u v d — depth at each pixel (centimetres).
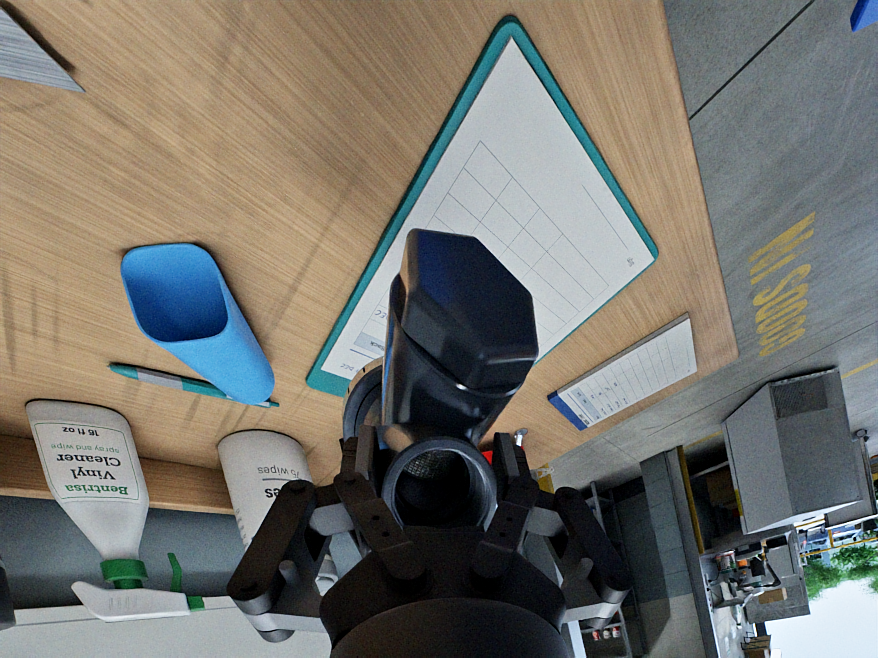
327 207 26.1
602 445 267.9
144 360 34.2
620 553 383.1
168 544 49.9
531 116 23.5
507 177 26.4
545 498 16.3
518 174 26.4
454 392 15.4
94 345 31.8
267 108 21.0
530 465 77.4
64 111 19.5
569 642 115.1
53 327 29.6
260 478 46.7
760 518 260.2
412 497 21.3
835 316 183.2
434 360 14.7
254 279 29.6
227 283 29.5
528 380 50.0
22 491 39.1
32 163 20.9
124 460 38.5
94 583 44.1
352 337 36.4
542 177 26.9
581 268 34.9
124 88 19.2
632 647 393.3
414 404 16.5
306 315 33.6
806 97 92.9
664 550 320.8
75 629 41.4
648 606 375.9
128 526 38.8
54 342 30.8
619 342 46.9
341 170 24.4
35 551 40.9
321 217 26.6
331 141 22.9
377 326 35.8
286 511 13.3
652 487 317.5
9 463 38.6
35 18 16.8
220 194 24.1
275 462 47.5
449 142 23.9
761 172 108.0
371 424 21.4
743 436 258.0
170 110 20.2
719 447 330.1
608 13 20.5
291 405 44.3
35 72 17.6
